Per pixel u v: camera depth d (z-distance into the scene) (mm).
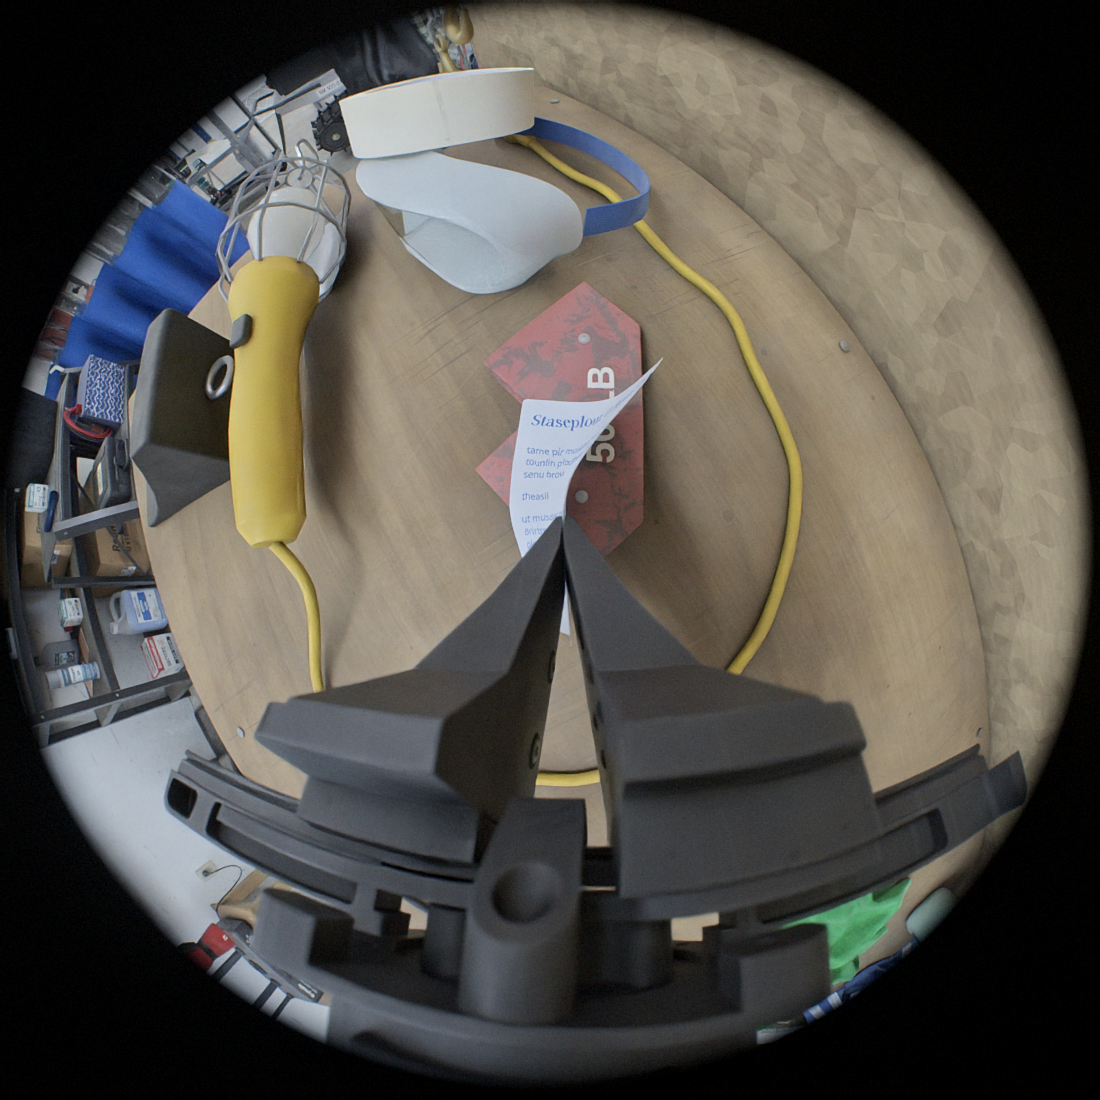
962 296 83
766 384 168
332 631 197
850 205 107
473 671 56
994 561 132
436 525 191
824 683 170
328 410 199
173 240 704
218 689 209
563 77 171
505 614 68
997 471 111
